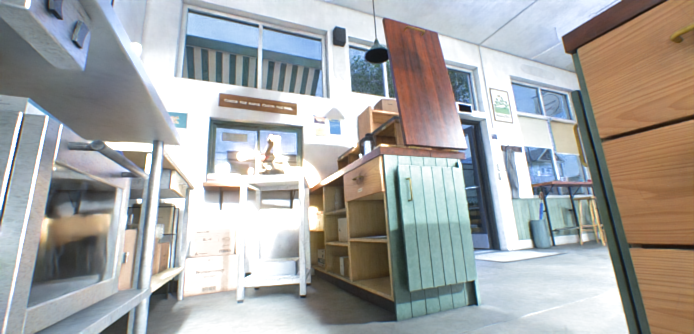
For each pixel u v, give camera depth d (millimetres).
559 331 1159
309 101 3423
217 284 2383
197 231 2430
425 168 1616
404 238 1461
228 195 2825
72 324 607
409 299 1446
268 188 2579
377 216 2126
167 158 1415
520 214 4461
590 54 652
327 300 1885
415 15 4207
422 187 1577
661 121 539
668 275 522
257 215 2521
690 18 509
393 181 1569
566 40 698
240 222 2071
